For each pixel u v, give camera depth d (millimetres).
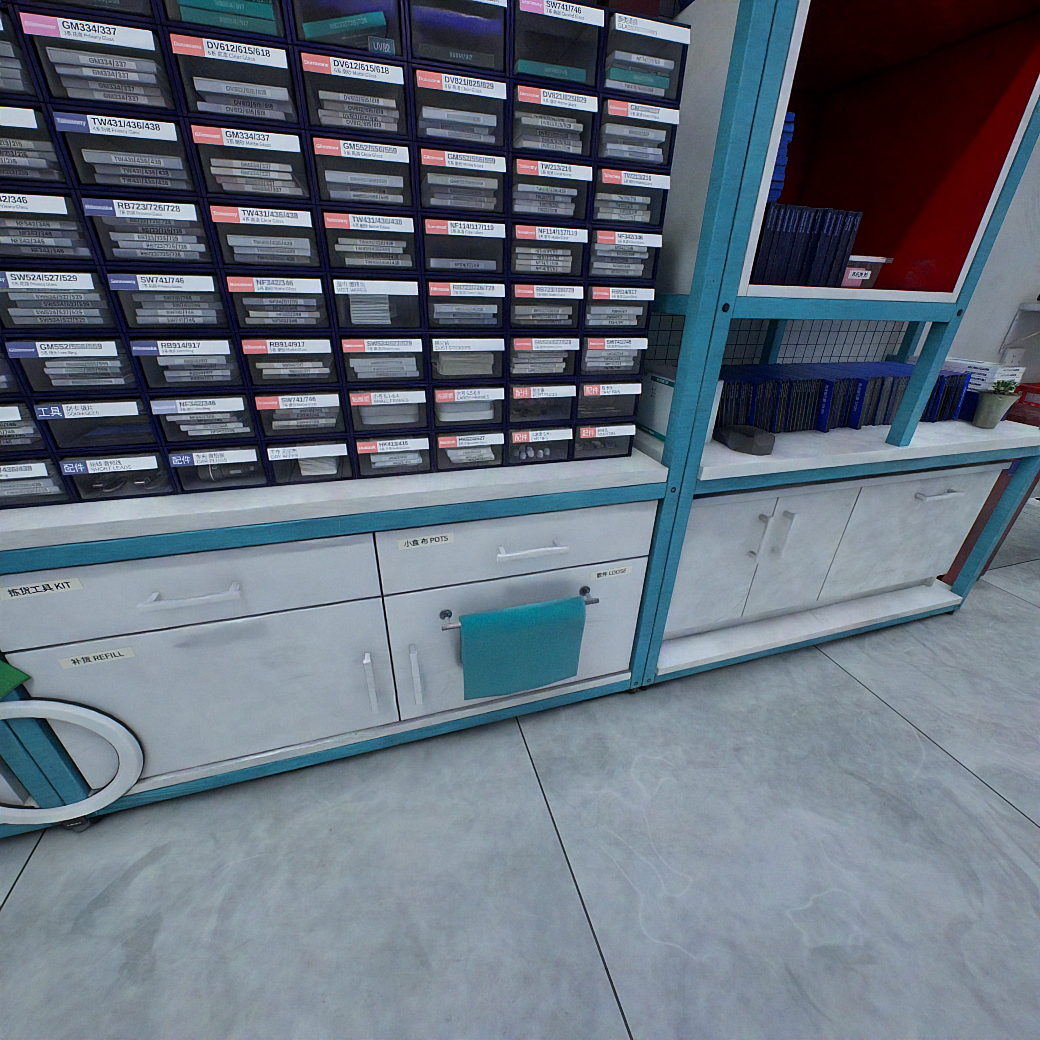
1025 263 1384
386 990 582
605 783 836
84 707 652
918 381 869
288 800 793
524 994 582
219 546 607
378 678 796
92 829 742
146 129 458
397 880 691
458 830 757
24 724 636
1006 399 1023
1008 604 1358
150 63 451
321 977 591
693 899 678
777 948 629
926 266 818
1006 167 706
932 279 811
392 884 686
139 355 556
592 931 641
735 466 801
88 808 721
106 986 577
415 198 559
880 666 1117
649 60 571
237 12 457
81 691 648
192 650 670
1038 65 655
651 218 678
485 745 899
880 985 596
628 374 751
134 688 670
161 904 655
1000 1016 572
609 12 536
